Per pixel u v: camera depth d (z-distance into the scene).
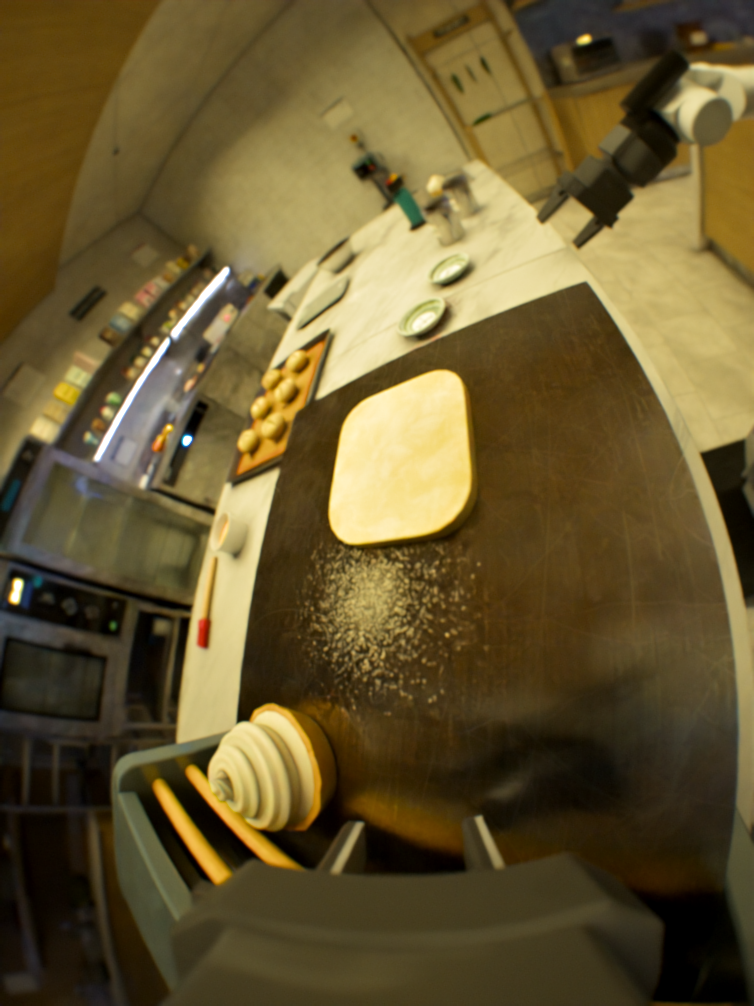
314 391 0.619
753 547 0.515
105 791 0.908
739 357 0.784
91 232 1.419
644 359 0.247
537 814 0.081
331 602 0.197
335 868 0.053
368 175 1.692
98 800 0.806
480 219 0.578
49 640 0.828
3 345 1.042
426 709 0.131
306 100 1.335
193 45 0.557
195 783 0.140
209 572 0.563
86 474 1.187
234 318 2.380
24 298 1.031
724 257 0.878
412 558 0.175
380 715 0.142
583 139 1.230
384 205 2.053
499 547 0.148
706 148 0.539
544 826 0.077
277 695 0.188
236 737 0.131
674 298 1.037
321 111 1.434
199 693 0.448
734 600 0.139
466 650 0.135
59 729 0.703
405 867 0.091
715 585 0.084
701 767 0.058
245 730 0.134
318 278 1.165
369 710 0.147
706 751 0.060
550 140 1.512
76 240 1.300
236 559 0.536
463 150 1.735
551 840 0.072
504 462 0.166
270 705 0.162
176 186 1.795
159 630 1.456
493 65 1.059
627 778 0.071
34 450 0.945
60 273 1.355
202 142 1.486
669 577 0.097
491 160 1.785
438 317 0.440
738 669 0.119
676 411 0.212
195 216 2.129
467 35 0.871
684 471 0.108
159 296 1.984
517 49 0.913
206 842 0.090
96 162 0.850
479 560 0.152
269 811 0.101
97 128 0.626
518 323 0.204
